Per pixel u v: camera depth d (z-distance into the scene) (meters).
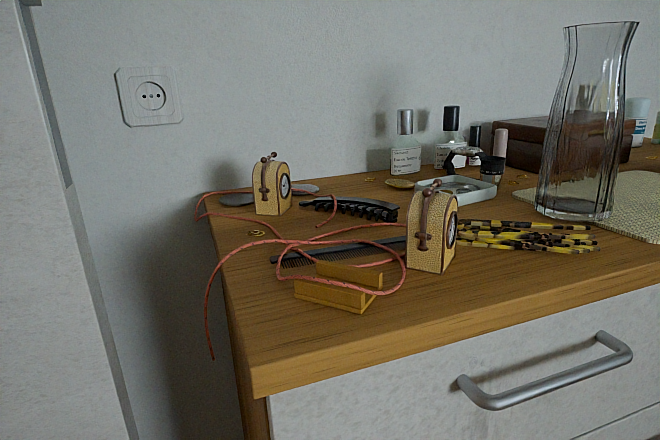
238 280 0.369
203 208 0.667
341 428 0.321
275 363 0.262
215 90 0.620
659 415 0.493
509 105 0.809
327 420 0.313
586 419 0.439
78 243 0.396
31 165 0.361
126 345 0.692
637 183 0.590
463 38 0.732
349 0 0.646
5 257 0.377
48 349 0.415
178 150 0.627
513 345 0.360
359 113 0.708
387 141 0.742
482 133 0.807
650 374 0.456
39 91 0.350
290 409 0.298
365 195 0.602
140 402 0.732
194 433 0.790
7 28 0.327
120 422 0.464
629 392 0.452
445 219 0.346
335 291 0.315
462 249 0.412
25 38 0.335
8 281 0.384
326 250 0.416
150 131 0.606
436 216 0.350
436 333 0.302
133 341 0.694
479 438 0.384
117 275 0.652
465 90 0.765
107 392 0.448
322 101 0.680
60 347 0.418
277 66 0.639
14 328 0.398
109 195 0.614
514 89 0.801
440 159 0.704
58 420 0.441
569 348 0.390
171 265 0.677
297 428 0.305
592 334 0.396
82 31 0.542
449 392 0.351
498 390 0.372
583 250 0.391
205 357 0.749
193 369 0.748
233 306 0.329
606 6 0.816
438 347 0.330
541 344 0.373
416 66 0.718
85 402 0.444
